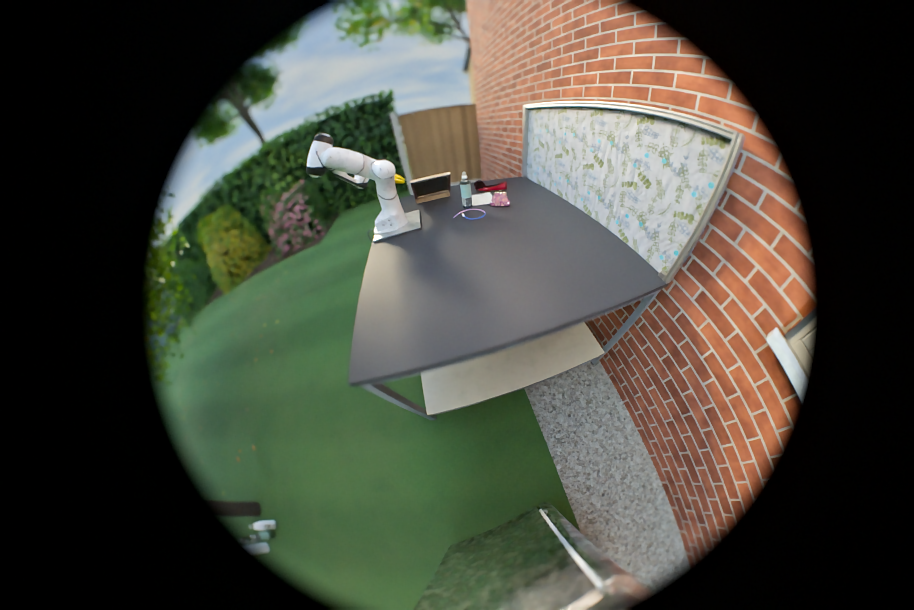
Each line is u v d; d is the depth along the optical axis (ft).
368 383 1.648
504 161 6.422
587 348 3.893
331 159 1.962
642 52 0.824
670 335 2.303
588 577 0.537
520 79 3.362
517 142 5.042
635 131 1.683
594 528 2.035
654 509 1.906
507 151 5.892
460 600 0.662
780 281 0.604
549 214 3.403
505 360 3.912
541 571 0.835
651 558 1.149
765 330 0.819
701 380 1.741
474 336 1.843
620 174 2.306
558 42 1.730
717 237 1.283
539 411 3.821
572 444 3.271
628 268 2.320
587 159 2.812
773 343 0.673
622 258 2.466
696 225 1.413
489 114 5.950
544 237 2.871
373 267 2.715
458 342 1.813
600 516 2.176
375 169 2.436
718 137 0.731
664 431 2.402
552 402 3.913
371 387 1.804
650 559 1.141
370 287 2.424
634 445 2.963
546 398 3.988
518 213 3.468
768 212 0.577
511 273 2.375
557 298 2.067
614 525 1.965
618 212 2.660
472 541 2.006
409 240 3.112
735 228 1.021
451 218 3.508
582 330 4.193
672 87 0.871
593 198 3.095
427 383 3.695
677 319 2.139
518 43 2.520
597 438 3.252
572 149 3.039
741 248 1.010
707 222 1.292
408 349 1.795
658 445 2.508
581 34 1.268
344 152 2.038
